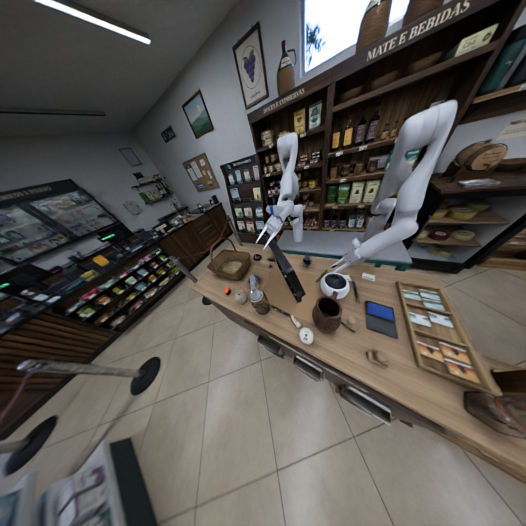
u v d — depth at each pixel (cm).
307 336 57.4
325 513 68.9
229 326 161.2
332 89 104.0
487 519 59.7
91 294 152.7
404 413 45.1
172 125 232.5
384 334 53.2
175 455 95.7
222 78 157.1
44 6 85.5
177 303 213.5
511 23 65.1
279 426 94.1
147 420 114.1
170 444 100.3
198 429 102.7
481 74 75.8
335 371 54.4
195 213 296.7
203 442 97.1
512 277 127.6
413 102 108.4
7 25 88.3
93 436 115.0
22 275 139.4
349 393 61.4
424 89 102.6
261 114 135.0
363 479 73.1
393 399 42.8
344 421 88.9
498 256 144.8
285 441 88.7
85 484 74.0
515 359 90.9
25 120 169.7
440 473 69.4
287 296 78.2
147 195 326.2
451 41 87.3
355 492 71.0
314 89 107.6
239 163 216.5
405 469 72.3
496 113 96.7
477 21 80.4
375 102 117.0
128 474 88.6
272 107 127.3
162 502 82.8
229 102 170.1
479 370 39.8
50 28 96.0
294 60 123.8
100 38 111.1
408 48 95.1
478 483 65.5
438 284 62.9
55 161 221.2
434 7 73.8
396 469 72.9
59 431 123.5
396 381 43.6
